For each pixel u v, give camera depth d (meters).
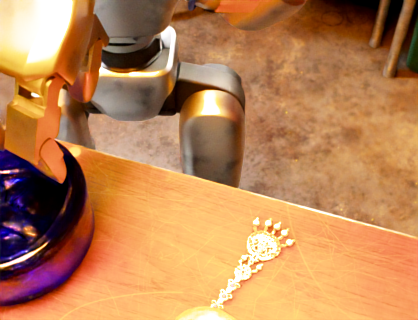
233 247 0.549
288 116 1.813
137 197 0.580
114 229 0.561
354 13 2.048
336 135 1.772
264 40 1.986
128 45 0.847
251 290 0.527
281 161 1.726
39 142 0.426
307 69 1.914
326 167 1.712
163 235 0.557
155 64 0.886
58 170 0.462
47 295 0.527
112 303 0.522
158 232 0.559
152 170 0.596
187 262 0.542
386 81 1.882
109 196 0.581
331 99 1.846
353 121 1.799
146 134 1.785
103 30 0.487
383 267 0.536
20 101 0.425
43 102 0.417
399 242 0.549
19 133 0.427
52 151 0.444
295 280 0.531
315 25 2.020
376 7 2.063
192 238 0.555
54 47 0.404
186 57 1.951
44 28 0.404
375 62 1.926
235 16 0.570
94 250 0.550
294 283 0.529
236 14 0.568
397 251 0.544
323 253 0.545
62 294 0.527
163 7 0.768
